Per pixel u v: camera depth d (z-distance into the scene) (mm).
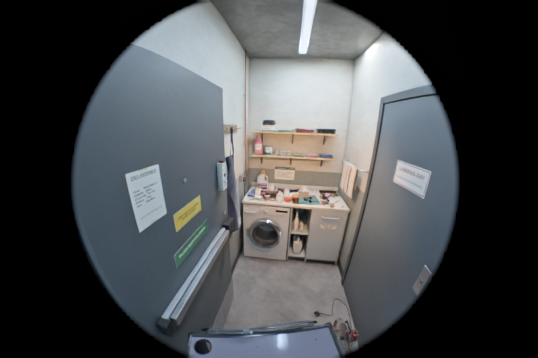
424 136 847
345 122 2234
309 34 1364
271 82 2208
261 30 1437
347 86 2090
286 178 2588
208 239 1093
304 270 2176
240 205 2284
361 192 1737
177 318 637
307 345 532
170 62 601
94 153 365
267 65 2146
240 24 1330
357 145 1909
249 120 2403
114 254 431
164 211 661
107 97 375
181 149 749
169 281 695
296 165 2509
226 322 1491
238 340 550
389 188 1203
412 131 956
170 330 591
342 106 2177
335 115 2226
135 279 506
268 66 2148
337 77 2074
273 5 1045
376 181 1407
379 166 1370
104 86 355
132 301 478
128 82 435
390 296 999
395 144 1147
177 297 725
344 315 1553
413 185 938
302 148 2422
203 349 614
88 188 354
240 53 1774
